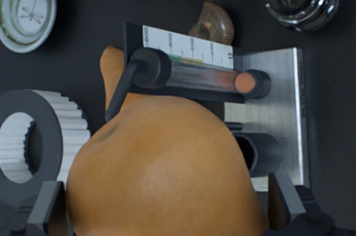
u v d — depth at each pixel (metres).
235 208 0.235
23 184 0.715
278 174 0.245
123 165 0.225
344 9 0.573
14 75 0.799
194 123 0.233
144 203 0.220
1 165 0.745
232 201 0.233
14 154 0.771
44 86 0.771
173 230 0.223
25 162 0.779
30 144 0.781
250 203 0.245
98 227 0.229
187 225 0.224
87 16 0.737
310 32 0.589
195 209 0.224
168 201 0.220
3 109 0.735
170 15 0.674
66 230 0.252
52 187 0.241
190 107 0.241
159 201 0.220
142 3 0.694
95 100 0.727
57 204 0.234
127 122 0.238
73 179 0.239
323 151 0.580
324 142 0.580
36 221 0.215
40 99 0.704
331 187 0.575
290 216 0.215
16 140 0.772
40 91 0.727
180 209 0.222
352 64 0.567
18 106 0.722
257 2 0.620
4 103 0.735
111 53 0.680
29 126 0.777
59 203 0.238
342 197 0.569
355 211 0.563
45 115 0.699
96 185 0.229
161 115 0.234
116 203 0.224
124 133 0.234
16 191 0.720
